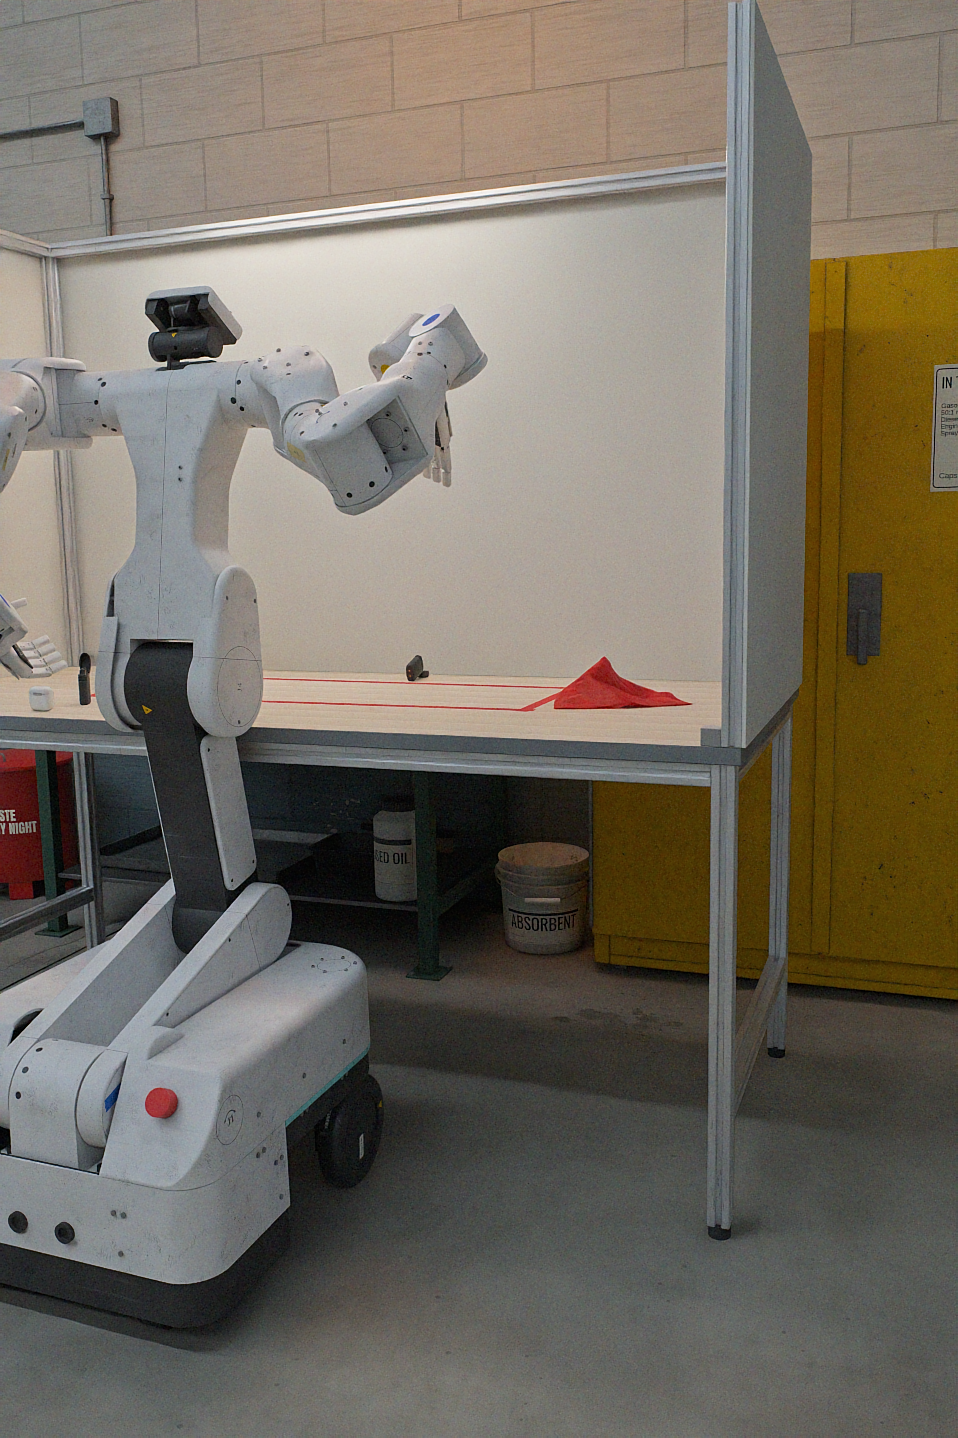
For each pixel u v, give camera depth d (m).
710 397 2.427
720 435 2.431
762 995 2.316
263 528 2.820
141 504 1.903
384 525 2.713
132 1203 1.628
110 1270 1.661
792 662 2.271
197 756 1.921
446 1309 1.734
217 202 3.608
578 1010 2.801
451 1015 2.786
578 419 2.526
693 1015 2.760
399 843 3.042
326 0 3.406
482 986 2.960
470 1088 2.420
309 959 2.066
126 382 1.913
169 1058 1.685
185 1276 1.619
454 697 2.343
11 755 3.766
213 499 1.915
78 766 3.051
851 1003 2.810
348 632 2.783
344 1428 1.507
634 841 2.932
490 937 3.314
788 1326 1.683
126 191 3.705
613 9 3.152
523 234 2.510
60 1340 1.682
